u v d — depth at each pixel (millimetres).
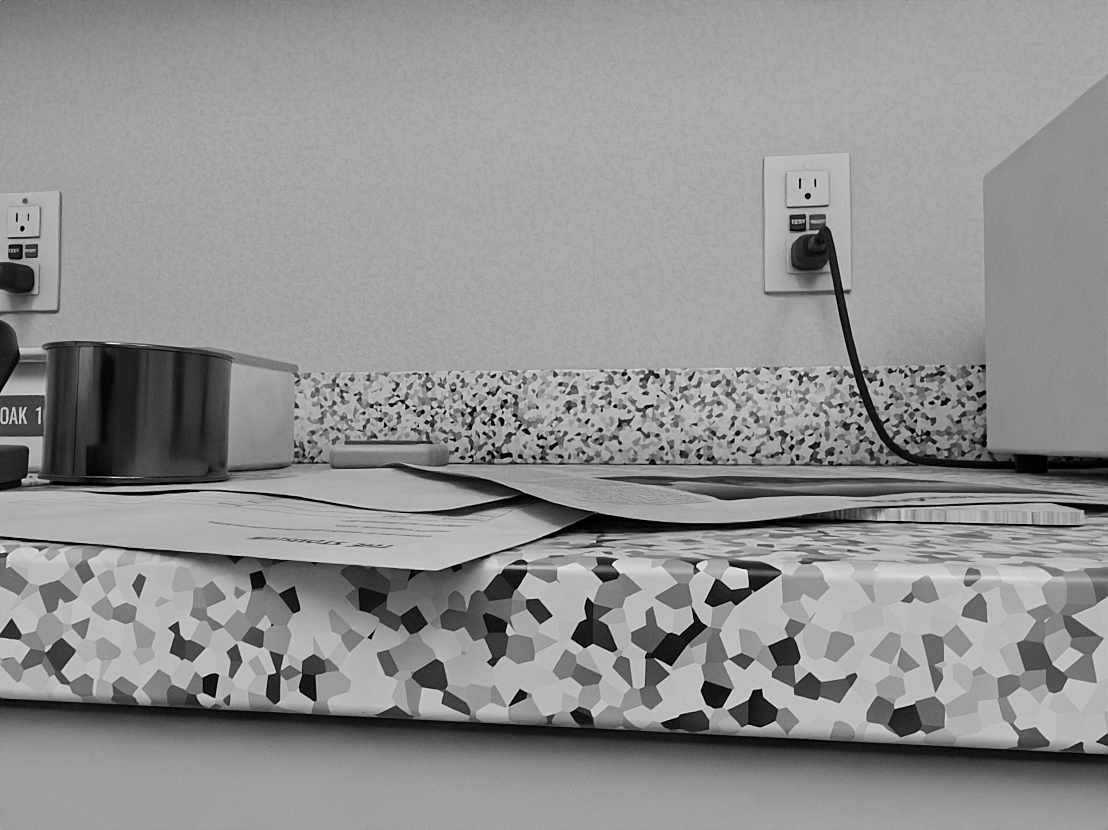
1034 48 643
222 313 735
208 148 742
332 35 728
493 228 701
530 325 694
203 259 739
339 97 725
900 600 133
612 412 666
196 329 738
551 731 154
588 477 309
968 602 131
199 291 739
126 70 756
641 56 688
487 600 142
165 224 746
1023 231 476
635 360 681
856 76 662
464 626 143
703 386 656
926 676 132
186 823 160
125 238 751
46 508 230
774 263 662
